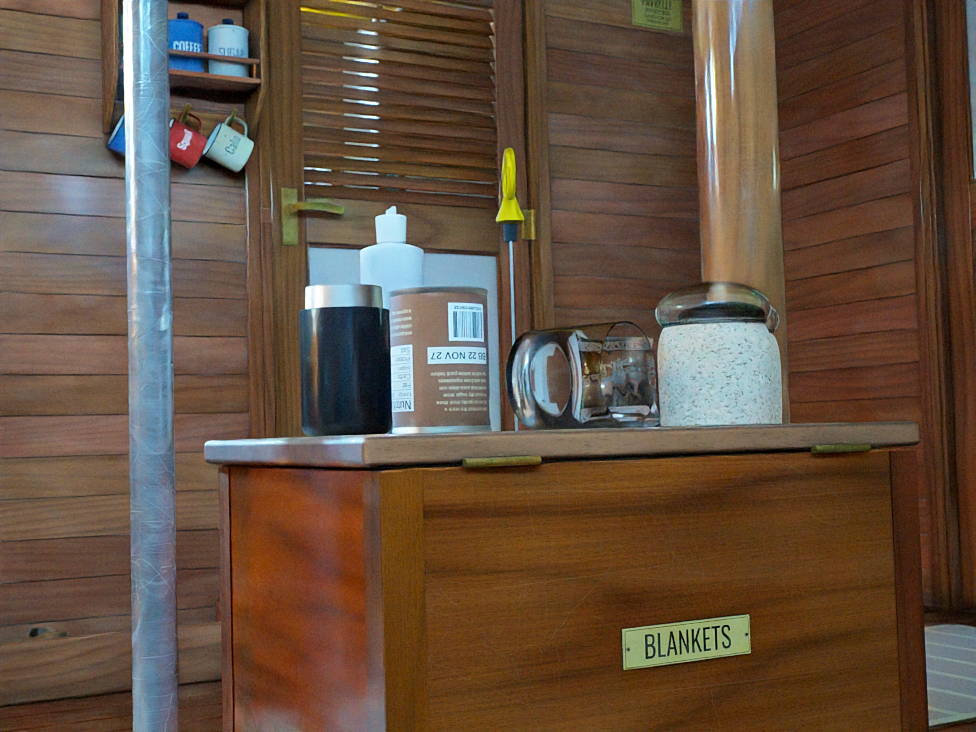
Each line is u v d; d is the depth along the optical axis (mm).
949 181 3170
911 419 3243
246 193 2953
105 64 2778
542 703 916
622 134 3491
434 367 960
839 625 1057
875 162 3353
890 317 3306
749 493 1019
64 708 2276
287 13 3040
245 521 1131
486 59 3301
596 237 3429
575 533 938
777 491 1033
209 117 2913
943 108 3187
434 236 3195
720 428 1011
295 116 3034
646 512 970
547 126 3363
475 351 973
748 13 1423
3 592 2654
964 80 3133
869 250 3371
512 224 1217
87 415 2758
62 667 2359
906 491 1101
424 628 873
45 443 2712
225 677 1178
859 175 3404
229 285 2929
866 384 3381
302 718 1001
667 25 3587
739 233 1411
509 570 909
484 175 3289
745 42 1421
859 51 3404
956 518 3137
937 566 3156
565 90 3409
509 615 907
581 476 943
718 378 1055
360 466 877
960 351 3139
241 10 2983
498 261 3283
